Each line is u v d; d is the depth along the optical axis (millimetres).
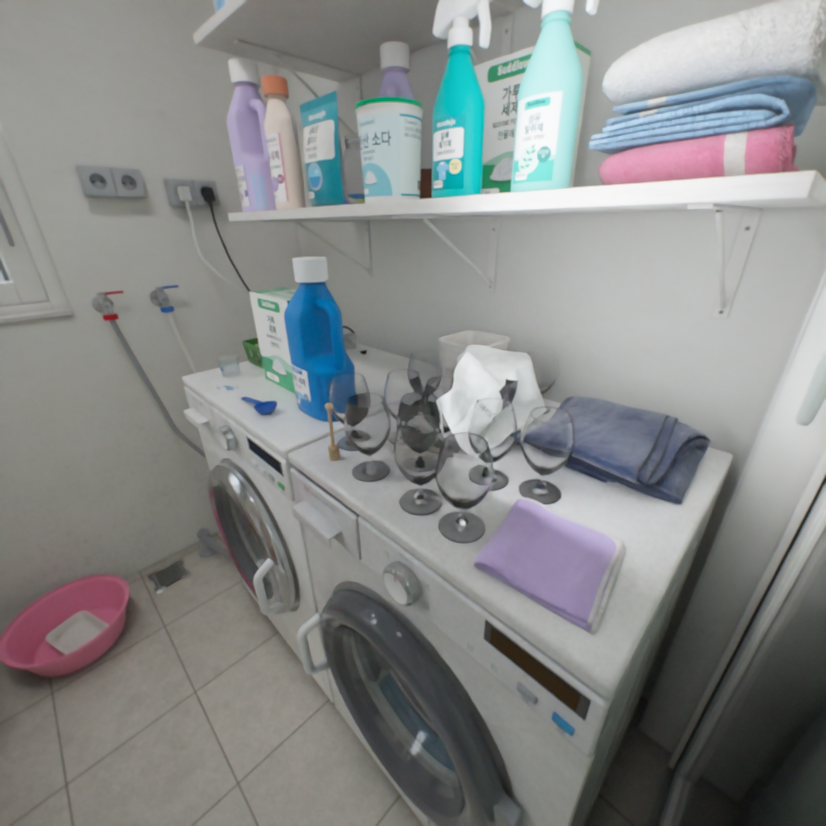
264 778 978
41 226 1109
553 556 489
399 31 894
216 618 1381
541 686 427
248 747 1037
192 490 1636
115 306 1278
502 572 462
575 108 470
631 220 785
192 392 1100
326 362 825
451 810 647
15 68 996
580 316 916
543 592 444
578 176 828
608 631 410
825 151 585
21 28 984
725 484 814
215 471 1052
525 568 470
